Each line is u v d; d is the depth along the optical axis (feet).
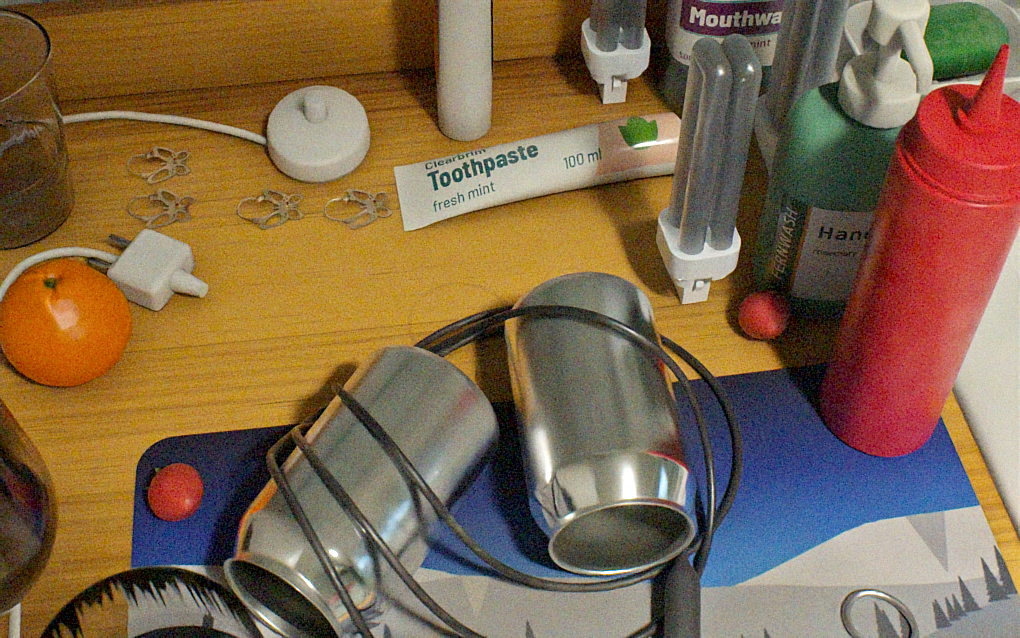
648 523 1.735
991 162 1.455
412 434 1.627
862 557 1.703
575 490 1.589
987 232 1.500
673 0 2.250
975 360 1.940
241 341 2.010
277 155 2.253
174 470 1.745
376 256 2.133
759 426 1.864
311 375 1.959
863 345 1.709
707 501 1.737
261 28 2.370
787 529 1.740
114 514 1.789
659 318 2.022
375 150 2.316
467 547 1.604
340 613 1.514
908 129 1.561
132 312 2.056
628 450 1.592
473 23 2.153
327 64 2.442
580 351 1.708
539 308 1.769
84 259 2.141
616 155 2.177
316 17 2.367
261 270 2.116
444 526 1.654
